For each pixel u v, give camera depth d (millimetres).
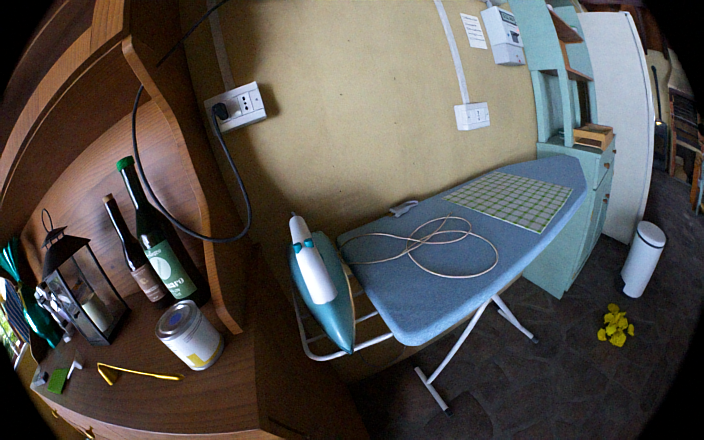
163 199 411
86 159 284
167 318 214
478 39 535
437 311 268
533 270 1044
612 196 855
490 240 360
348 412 569
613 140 602
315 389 403
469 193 556
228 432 128
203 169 343
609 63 458
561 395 426
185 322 202
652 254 353
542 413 414
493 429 477
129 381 166
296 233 332
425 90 548
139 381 172
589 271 872
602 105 698
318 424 285
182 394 166
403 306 295
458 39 519
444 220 464
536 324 819
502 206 447
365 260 423
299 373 368
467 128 580
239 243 421
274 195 516
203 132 390
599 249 947
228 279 297
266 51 395
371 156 564
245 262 412
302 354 468
